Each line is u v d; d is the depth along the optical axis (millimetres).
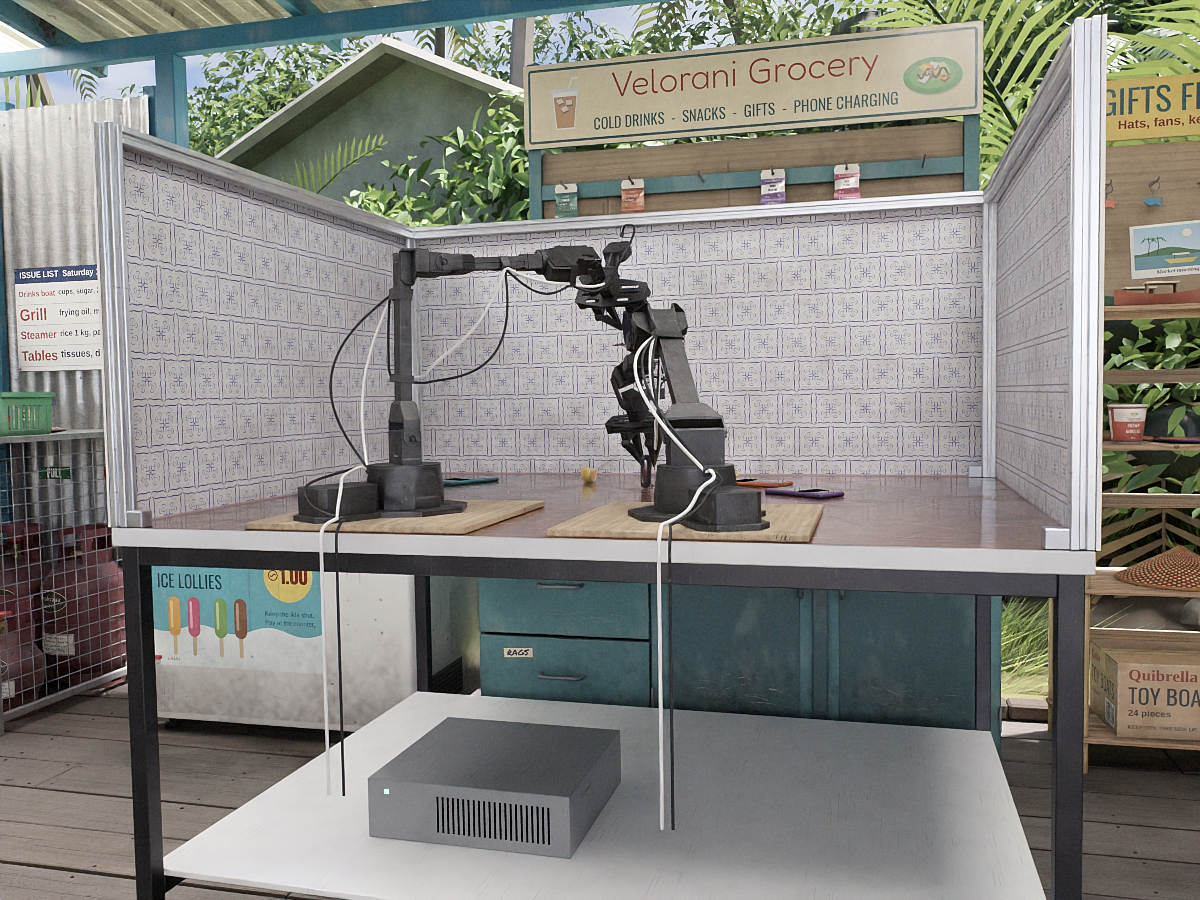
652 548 1423
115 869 2220
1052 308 1581
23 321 3922
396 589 2894
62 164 3865
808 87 3067
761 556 1383
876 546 1342
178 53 3700
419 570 1534
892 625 2573
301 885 1665
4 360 3949
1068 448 1289
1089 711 2887
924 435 2403
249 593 3015
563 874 1688
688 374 1684
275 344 2126
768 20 17731
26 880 2180
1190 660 2673
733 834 1831
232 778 2747
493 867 1718
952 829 1837
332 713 2969
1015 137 1787
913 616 2559
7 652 3161
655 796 2010
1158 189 2853
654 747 2288
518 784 1797
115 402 1661
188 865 1743
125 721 3254
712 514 1421
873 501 1877
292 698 2999
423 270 1693
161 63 3691
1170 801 2496
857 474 2450
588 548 1449
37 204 3907
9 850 2323
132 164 1718
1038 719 3104
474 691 3339
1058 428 1529
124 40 3741
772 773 2121
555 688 2812
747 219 2478
